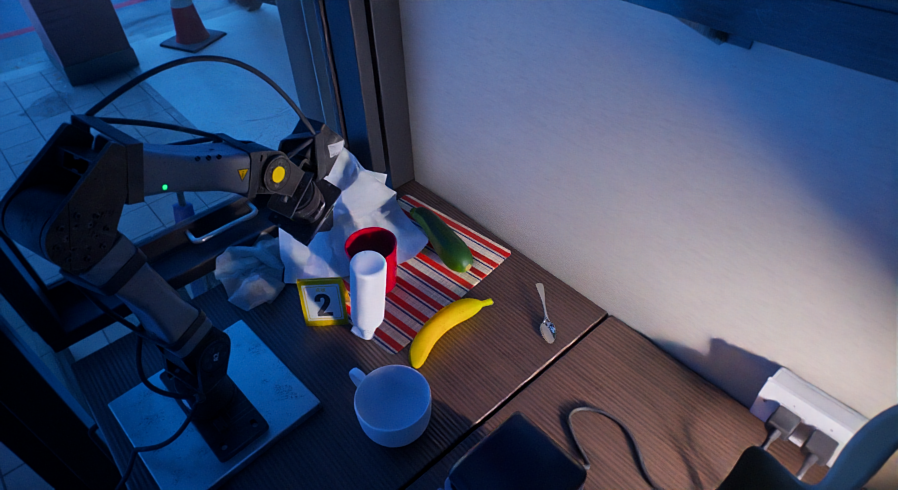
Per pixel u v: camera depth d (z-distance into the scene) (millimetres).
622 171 792
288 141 815
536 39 797
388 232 974
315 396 854
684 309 825
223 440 778
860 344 647
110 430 826
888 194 553
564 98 810
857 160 560
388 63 1042
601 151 804
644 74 693
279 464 778
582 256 943
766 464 502
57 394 931
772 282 694
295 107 752
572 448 778
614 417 802
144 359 916
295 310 978
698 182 707
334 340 929
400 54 1050
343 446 794
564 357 887
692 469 750
